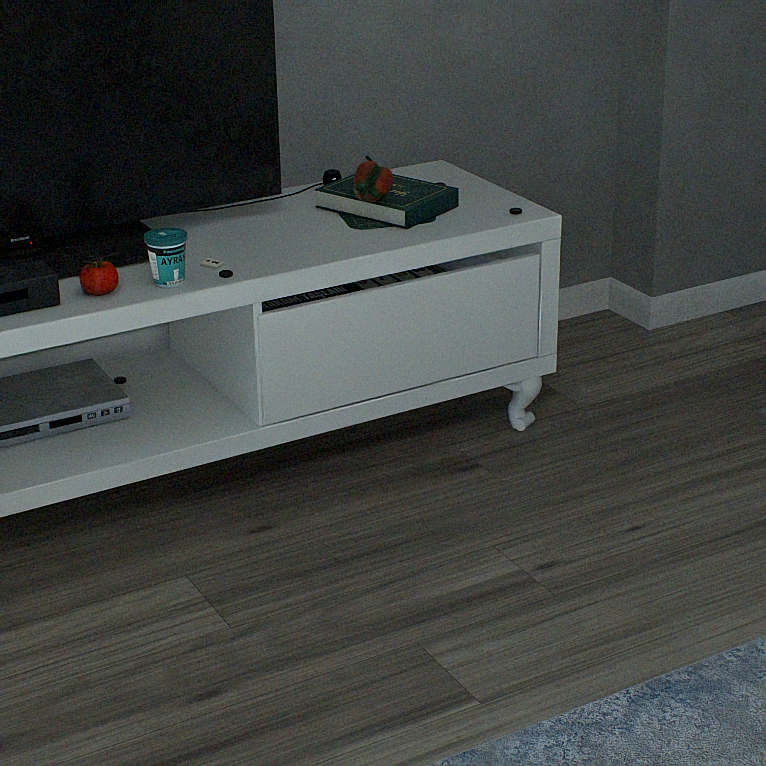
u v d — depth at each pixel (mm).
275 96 2990
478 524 2883
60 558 2797
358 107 3298
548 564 2751
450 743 2300
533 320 3120
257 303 2798
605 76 3591
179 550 2815
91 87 2802
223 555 2797
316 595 2672
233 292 2751
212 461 2860
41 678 2465
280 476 3066
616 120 3653
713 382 3431
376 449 3165
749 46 3563
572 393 3392
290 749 2294
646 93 3543
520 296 3081
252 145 3003
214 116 2942
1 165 2771
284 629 2579
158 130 2896
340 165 3327
